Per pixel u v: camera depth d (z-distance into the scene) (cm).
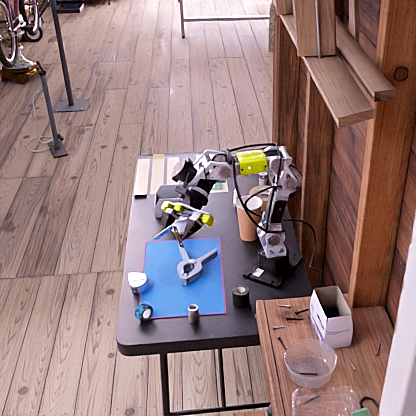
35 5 486.1
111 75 546.2
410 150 120.3
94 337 261.2
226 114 473.9
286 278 182.1
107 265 305.2
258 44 637.5
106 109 478.1
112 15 732.9
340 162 181.3
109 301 281.7
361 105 98.8
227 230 203.4
